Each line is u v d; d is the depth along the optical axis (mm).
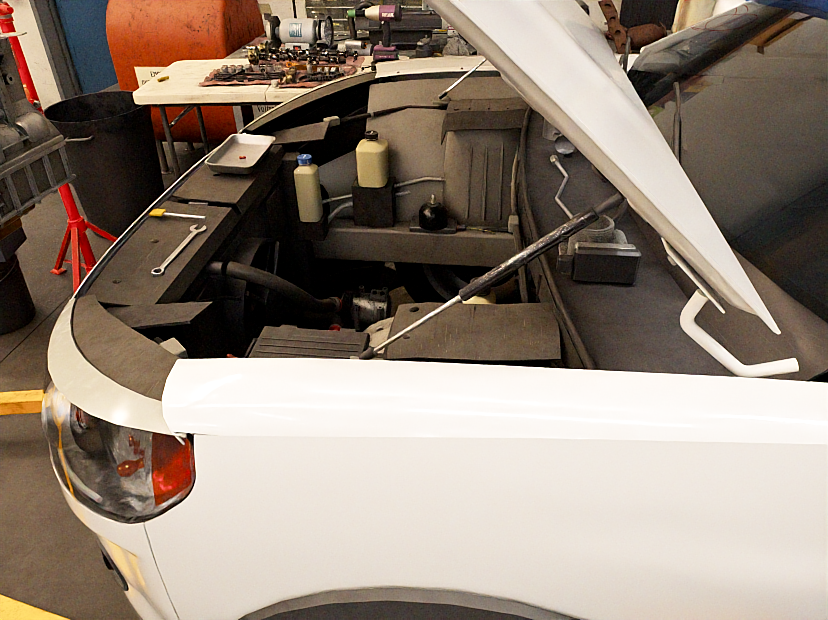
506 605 854
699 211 815
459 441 752
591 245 1046
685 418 718
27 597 1745
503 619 854
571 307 1008
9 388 2479
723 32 1960
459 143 2015
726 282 714
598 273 1044
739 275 742
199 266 1457
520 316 1029
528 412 742
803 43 2411
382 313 2245
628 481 740
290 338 1180
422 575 865
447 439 753
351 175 2517
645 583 806
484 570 841
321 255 2254
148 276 1370
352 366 813
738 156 1455
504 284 2630
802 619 803
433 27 3429
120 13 3609
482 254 2162
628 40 1859
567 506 767
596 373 774
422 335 1006
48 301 2990
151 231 1532
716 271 706
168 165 4361
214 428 798
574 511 769
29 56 4552
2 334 2773
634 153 727
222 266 1506
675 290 1041
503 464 755
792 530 737
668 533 765
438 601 855
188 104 2765
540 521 784
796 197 1298
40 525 1944
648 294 1033
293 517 841
